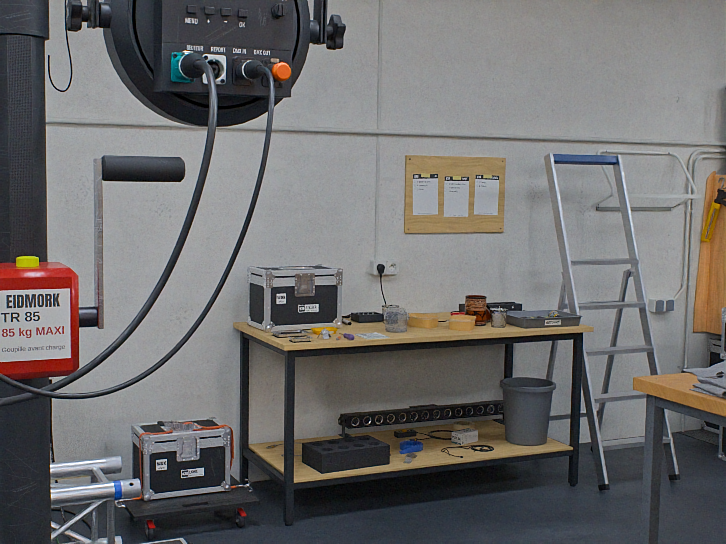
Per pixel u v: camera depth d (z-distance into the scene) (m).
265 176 4.918
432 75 5.248
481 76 5.371
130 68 1.128
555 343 5.325
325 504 4.706
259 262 4.946
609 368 5.535
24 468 1.099
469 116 5.363
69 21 1.106
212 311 4.868
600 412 5.608
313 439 5.083
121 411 4.728
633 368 5.987
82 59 4.508
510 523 4.488
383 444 4.666
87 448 4.677
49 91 4.462
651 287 5.988
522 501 4.796
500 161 5.455
